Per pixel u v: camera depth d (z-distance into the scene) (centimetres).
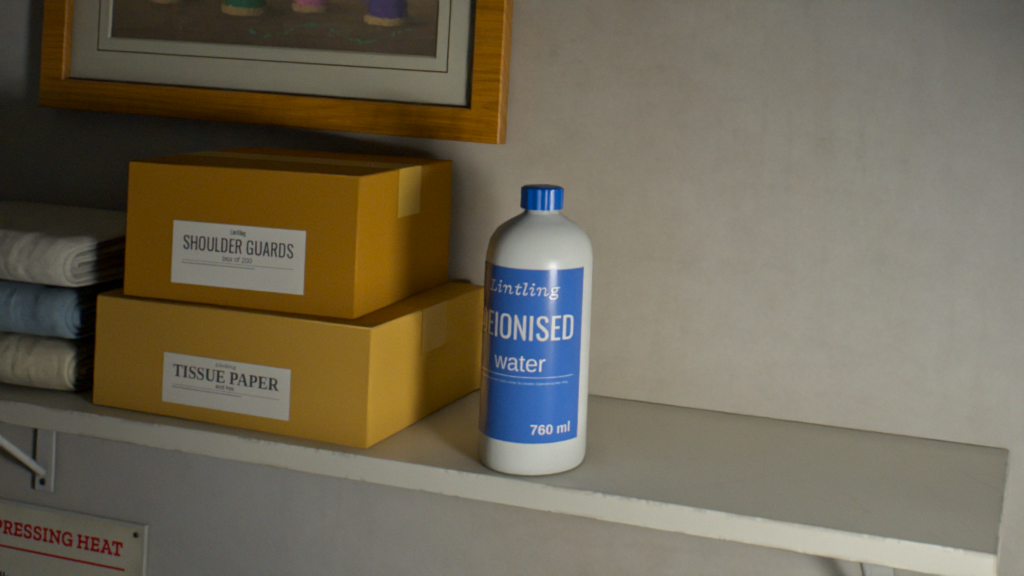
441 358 102.4
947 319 100.0
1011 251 98.6
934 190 100.5
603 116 109.3
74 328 102.4
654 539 107.1
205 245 98.0
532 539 110.5
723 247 105.8
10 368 102.6
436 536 113.4
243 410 95.5
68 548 125.0
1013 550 98.1
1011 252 98.6
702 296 106.2
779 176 104.4
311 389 93.6
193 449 94.8
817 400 103.1
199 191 98.2
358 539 115.8
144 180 99.5
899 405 101.0
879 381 101.6
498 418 87.9
